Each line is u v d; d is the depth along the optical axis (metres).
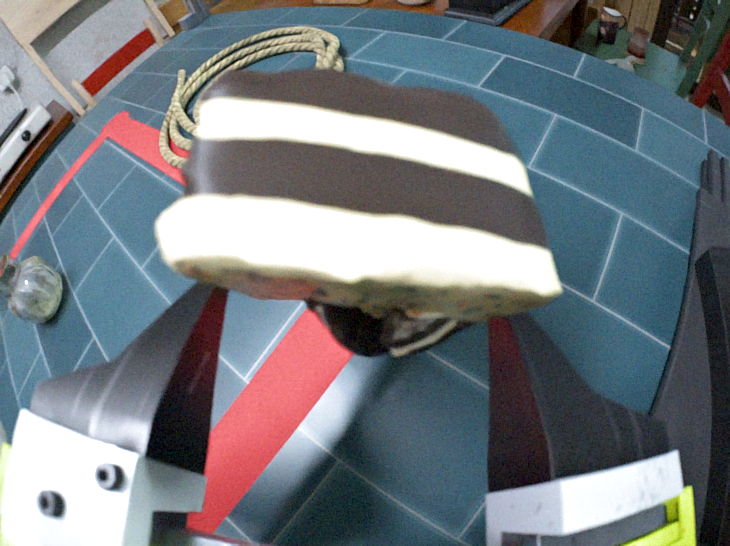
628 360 0.139
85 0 0.619
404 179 0.051
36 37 0.520
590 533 0.052
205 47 0.415
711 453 0.086
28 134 0.505
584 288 0.161
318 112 0.051
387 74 0.273
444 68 0.264
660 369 0.132
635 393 0.131
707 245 0.126
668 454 0.053
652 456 0.055
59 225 0.299
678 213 0.164
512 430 0.076
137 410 0.057
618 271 0.160
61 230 0.292
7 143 0.478
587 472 0.054
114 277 0.234
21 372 0.218
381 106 0.054
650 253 0.159
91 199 0.299
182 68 0.396
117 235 0.256
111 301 0.224
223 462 0.157
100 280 0.237
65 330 0.224
